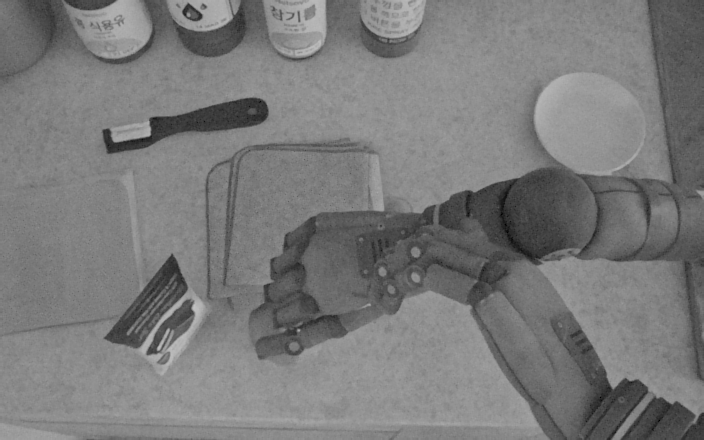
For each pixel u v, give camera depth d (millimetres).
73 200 738
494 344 386
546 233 478
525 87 791
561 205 474
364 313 534
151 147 765
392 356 693
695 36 805
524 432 1016
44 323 699
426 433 1075
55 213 734
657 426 358
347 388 683
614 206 505
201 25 740
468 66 799
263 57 801
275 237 709
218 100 783
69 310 702
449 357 693
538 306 398
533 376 379
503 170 758
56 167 757
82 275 713
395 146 766
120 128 772
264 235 710
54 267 716
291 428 1045
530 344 383
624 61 803
